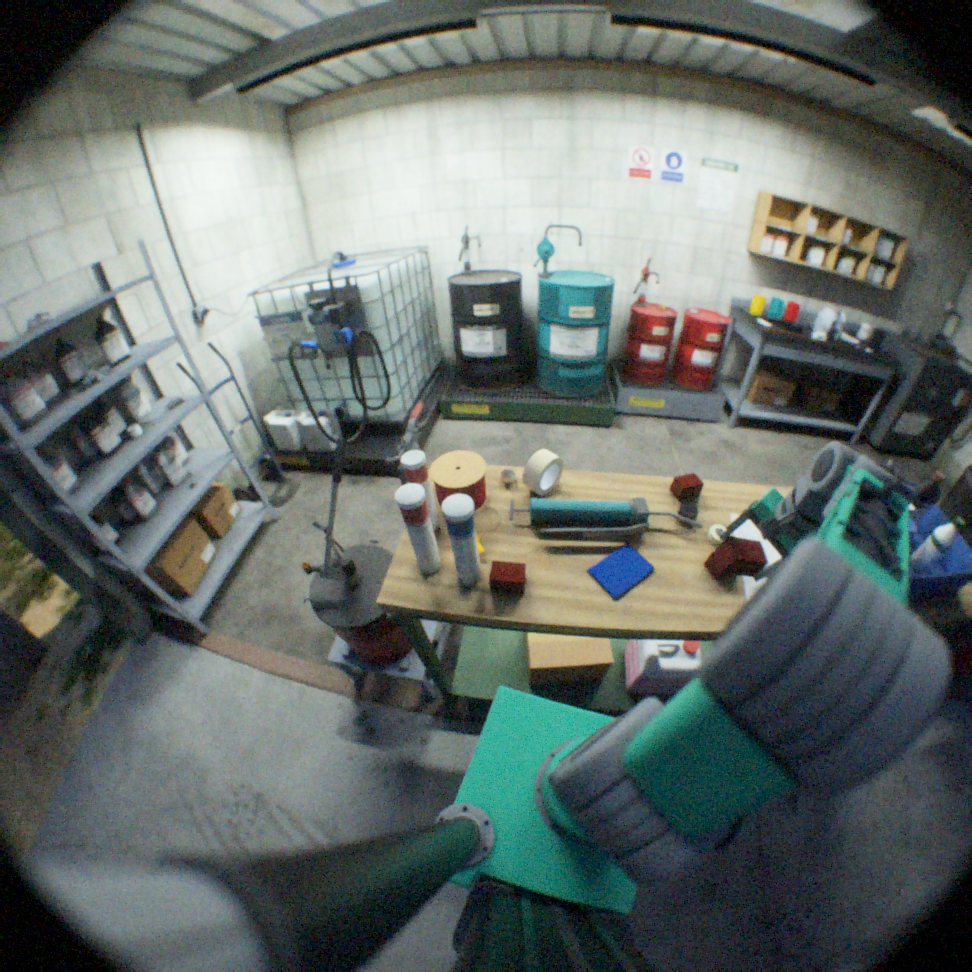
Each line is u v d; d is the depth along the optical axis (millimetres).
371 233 2662
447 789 1152
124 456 1203
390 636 1137
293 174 2264
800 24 679
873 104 1070
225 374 2106
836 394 2593
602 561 823
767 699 119
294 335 2123
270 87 1517
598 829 182
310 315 1899
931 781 781
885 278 1971
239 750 1202
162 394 1615
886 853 660
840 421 2612
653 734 175
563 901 336
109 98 748
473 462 949
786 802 949
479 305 2409
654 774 169
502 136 2048
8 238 620
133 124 939
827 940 512
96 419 1130
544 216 2438
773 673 118
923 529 761
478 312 2447
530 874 357
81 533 1200
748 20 757
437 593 790
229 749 1199
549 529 859
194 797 1018
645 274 2420
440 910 824
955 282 1753
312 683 1461
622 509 873
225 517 1975
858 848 722
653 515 927
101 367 1215
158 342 1307
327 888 68
